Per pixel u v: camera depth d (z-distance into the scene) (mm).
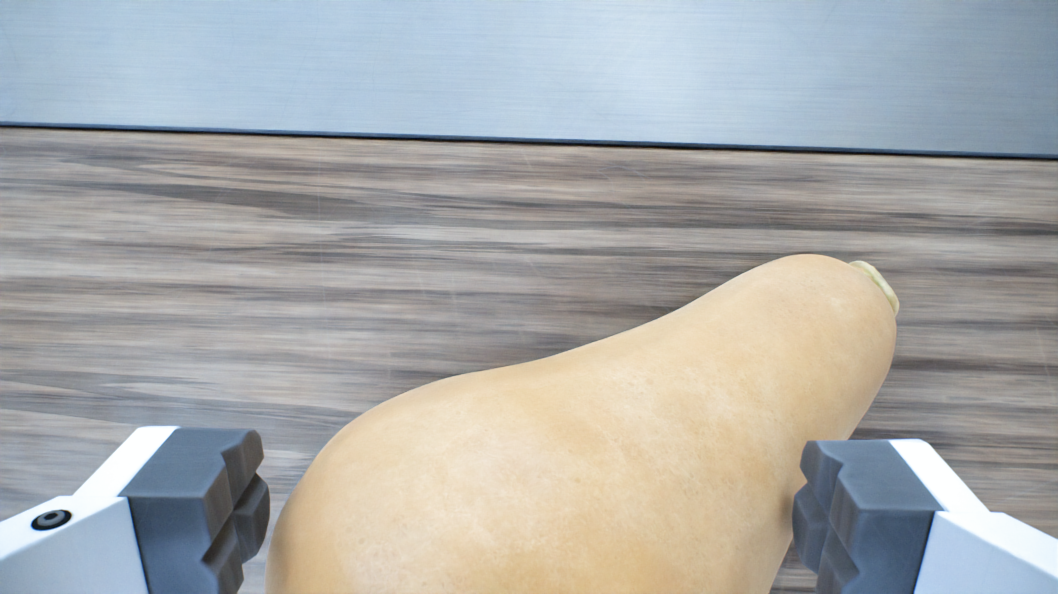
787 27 176
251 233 162
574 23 177
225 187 165
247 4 179
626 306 156
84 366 153
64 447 149
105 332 155
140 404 151
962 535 78
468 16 178
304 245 161
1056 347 153
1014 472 146
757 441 102
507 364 153
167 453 89
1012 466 146
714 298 127
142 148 168
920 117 169
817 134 168
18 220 163
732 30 176
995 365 152
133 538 83
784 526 103
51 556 75
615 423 95
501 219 162
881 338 124
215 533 85
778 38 175
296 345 154
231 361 153
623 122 169
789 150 170
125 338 155
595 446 91
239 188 165
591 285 158
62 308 157
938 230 161
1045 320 155
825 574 91
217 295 158
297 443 148
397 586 78
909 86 171
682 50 174
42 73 174
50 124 171
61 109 171
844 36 175
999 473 146
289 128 169
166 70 174
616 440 92
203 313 156
